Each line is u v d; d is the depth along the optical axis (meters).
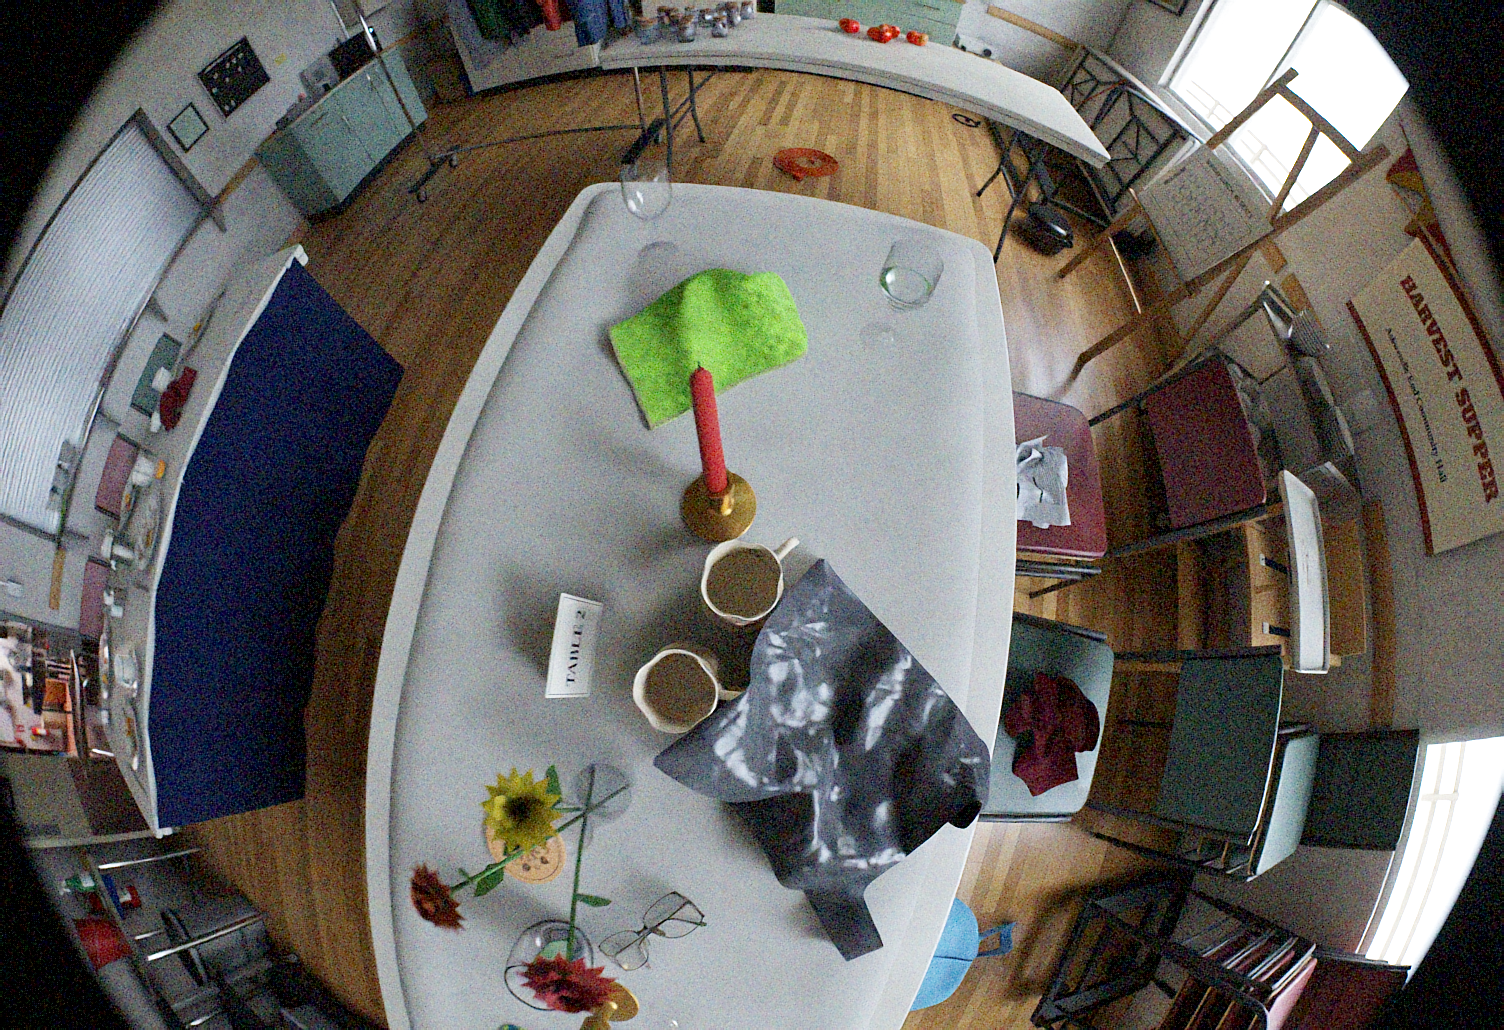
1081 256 1.424
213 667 0.602
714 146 1.751
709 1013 0.327
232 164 0.817
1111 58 1.238
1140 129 1.124
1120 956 0.825
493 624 0.441
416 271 1.539
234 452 0.653
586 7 0.808
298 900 0.790
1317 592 0.479
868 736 0.410
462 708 0.414
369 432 1.240
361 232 1.685
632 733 0.420
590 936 0.353
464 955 0.325
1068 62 1.477
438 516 0.474
